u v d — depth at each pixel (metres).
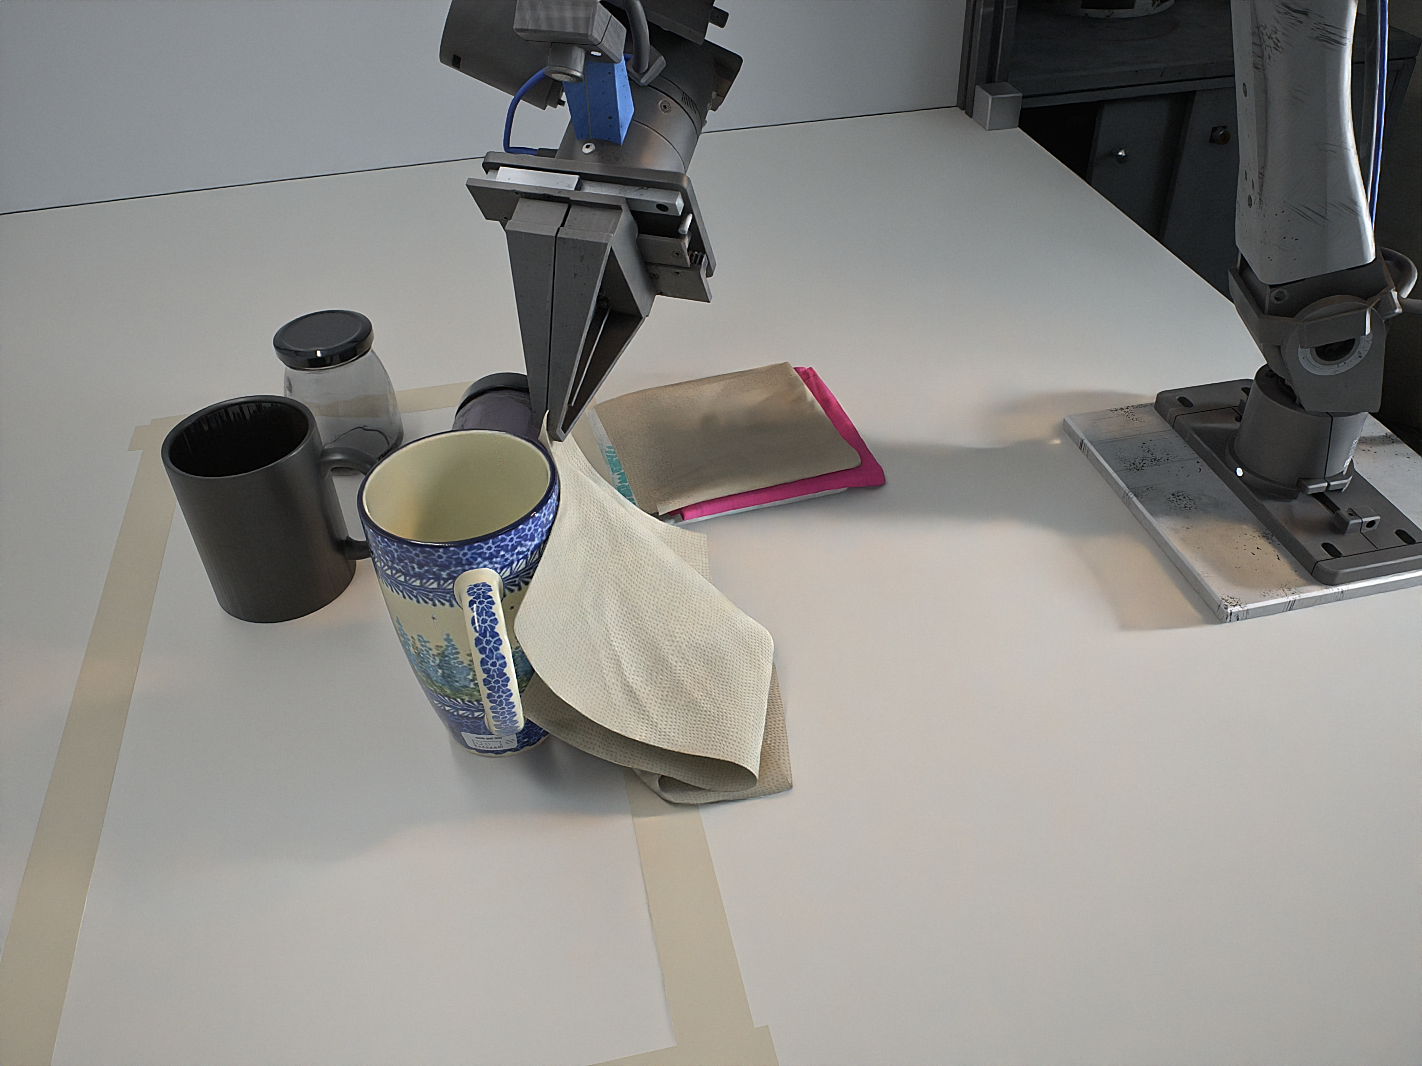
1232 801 0.532
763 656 0.574
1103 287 0.924
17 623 0.650
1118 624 0.625
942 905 0.495
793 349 0.861
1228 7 1.580
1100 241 0.989
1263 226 0.584
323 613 0.650
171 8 1.033
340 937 0.490
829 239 1.006
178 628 0.643
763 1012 0.459
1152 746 0.559
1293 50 0.523
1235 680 0.591
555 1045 0.451
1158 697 0.583
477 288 0.952
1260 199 0.582
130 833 0.535
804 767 0.555
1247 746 0.557
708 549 0.684
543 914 0.497
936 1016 0.456
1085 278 0.937
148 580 0.676
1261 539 0.659
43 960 0.484
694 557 0.668
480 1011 0.463
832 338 0.872
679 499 0.687
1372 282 0.594
